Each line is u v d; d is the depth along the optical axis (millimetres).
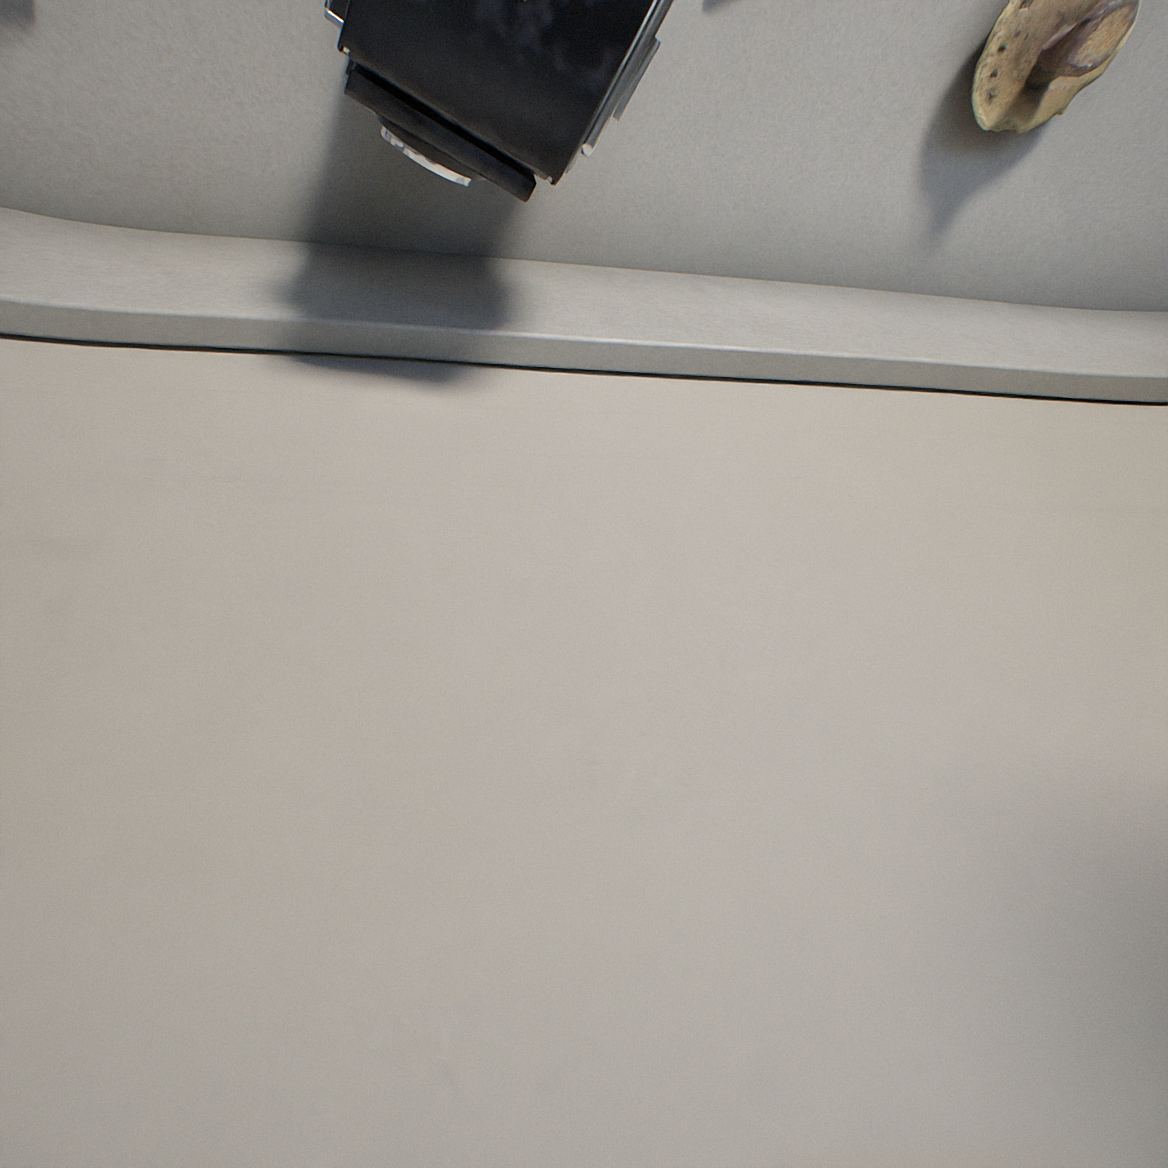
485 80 194
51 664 162
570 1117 111
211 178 322
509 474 243
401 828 143
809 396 320
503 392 287
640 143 338
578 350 301
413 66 190
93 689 158
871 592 219
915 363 327
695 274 379
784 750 169
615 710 172
